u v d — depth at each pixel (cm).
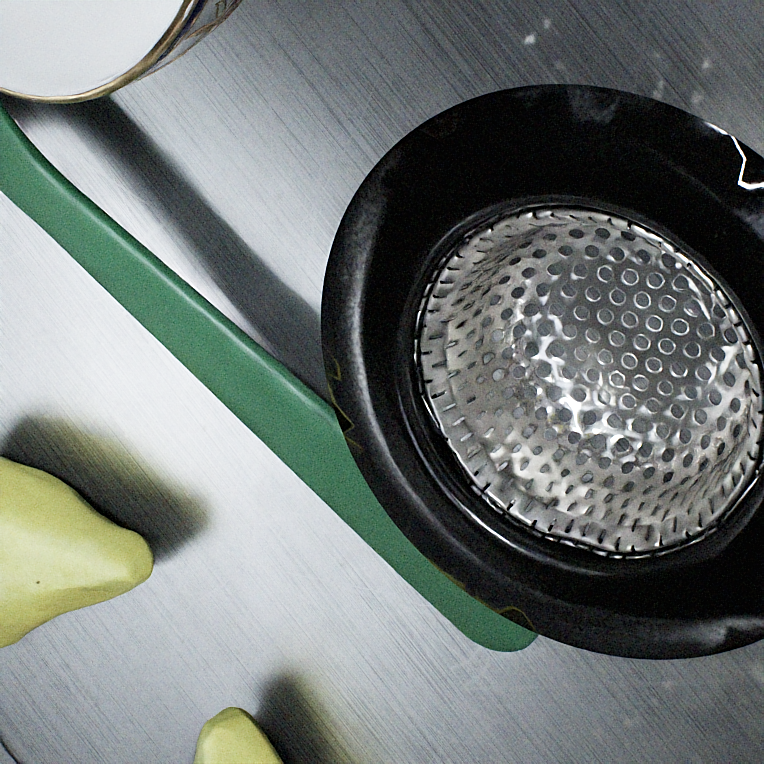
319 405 29.1
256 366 29.3
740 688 27.1
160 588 36.7
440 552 25.8
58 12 26.2
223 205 29.7
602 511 24.6
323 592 33.0
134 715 39.9
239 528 33.8
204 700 37.6
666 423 25.5
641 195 20.3
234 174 29.2
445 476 25.0
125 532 34.7
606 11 23.0
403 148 22.6
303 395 29.1
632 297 24.9
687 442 25.5
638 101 20.0
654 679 28.3
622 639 24.1
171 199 30.5
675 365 25.0
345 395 25.5
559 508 24.8
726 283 20.1
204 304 29.4
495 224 22.5
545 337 26.2
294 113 27.6
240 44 27.7
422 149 22.4
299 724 35.6
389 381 24.6
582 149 20.6
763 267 19.7
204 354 29.8
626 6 22.8
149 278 29.6
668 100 23.0
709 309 24.1
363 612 32.5
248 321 30.7
